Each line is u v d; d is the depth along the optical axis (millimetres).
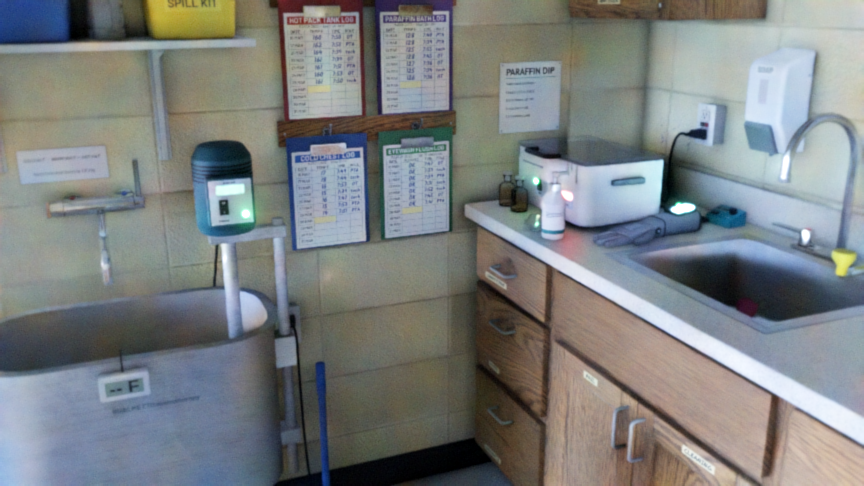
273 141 2146
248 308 2076
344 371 2415
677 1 1947
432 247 2415
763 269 1988
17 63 1869
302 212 2197
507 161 2434
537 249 2013
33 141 1925
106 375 1667
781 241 2010
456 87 2305
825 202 1958
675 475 1653
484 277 2397
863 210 1861
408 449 2580
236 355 1787
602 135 2539
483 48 2304
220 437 1819
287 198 2203
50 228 1992
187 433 1786
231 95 2072
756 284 2012
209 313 2105
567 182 2129
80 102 1942
